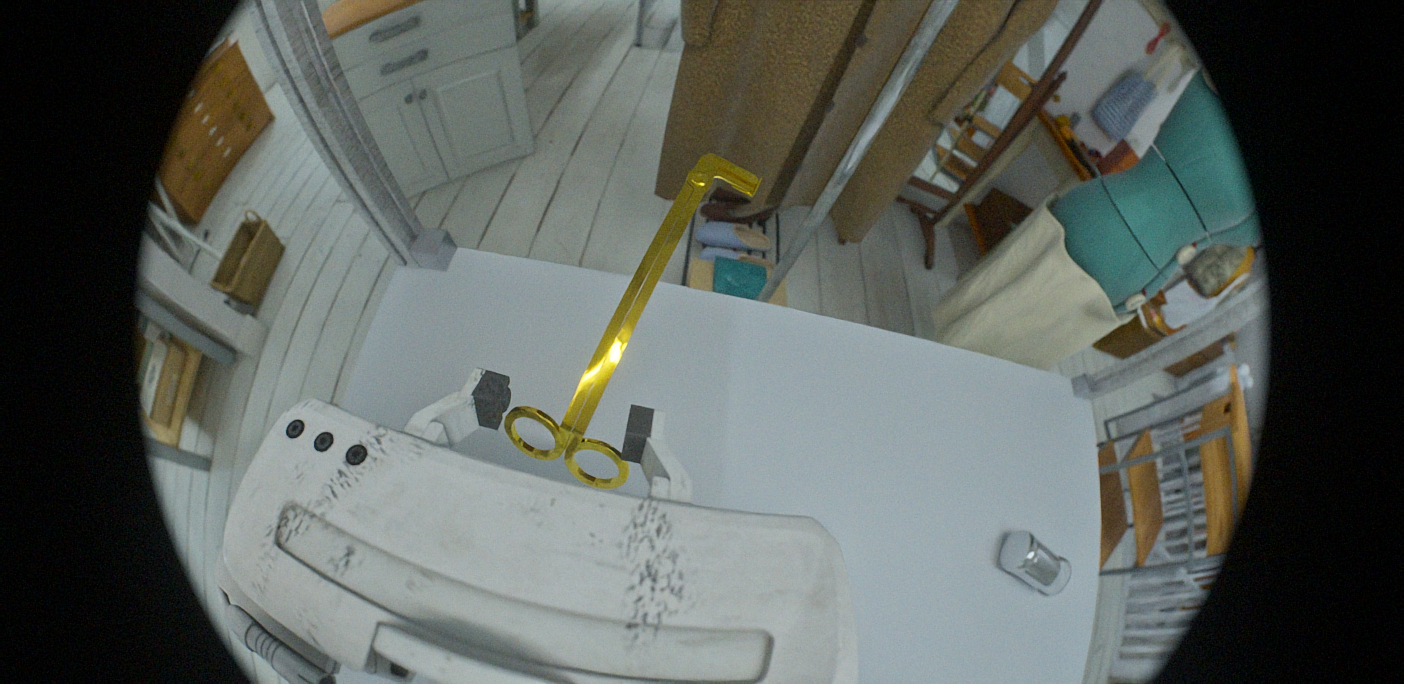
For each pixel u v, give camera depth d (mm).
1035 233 545
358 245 1100
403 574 65
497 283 388
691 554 95
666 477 125
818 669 69
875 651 293
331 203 1145
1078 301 485
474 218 1236
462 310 368
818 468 370
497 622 66
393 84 806
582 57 1786
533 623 69
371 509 72
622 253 1278
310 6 100
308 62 128
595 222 1312
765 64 565
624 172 1436
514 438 150
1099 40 617
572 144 1462
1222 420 408
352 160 220
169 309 589
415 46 746
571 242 1262
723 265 1044
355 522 67
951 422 420
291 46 105
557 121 1513
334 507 66
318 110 161
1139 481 760
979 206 1472
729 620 81
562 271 408
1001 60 394
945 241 1656
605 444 147
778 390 397
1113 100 770
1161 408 1144
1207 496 400
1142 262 360
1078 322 571
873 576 329
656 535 97
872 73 532
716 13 454
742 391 390
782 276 683
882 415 407
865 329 450
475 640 60
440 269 376
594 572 83
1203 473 440
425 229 359
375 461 83
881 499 366
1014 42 354
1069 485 415
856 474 373
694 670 70
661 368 384
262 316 885
